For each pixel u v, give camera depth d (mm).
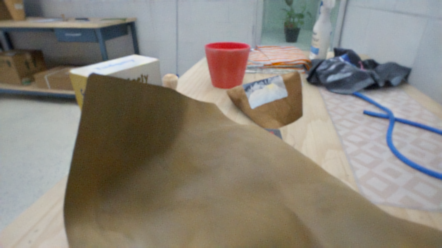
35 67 2827
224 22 2460
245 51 537
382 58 792
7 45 3066
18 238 225
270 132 365
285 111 421
